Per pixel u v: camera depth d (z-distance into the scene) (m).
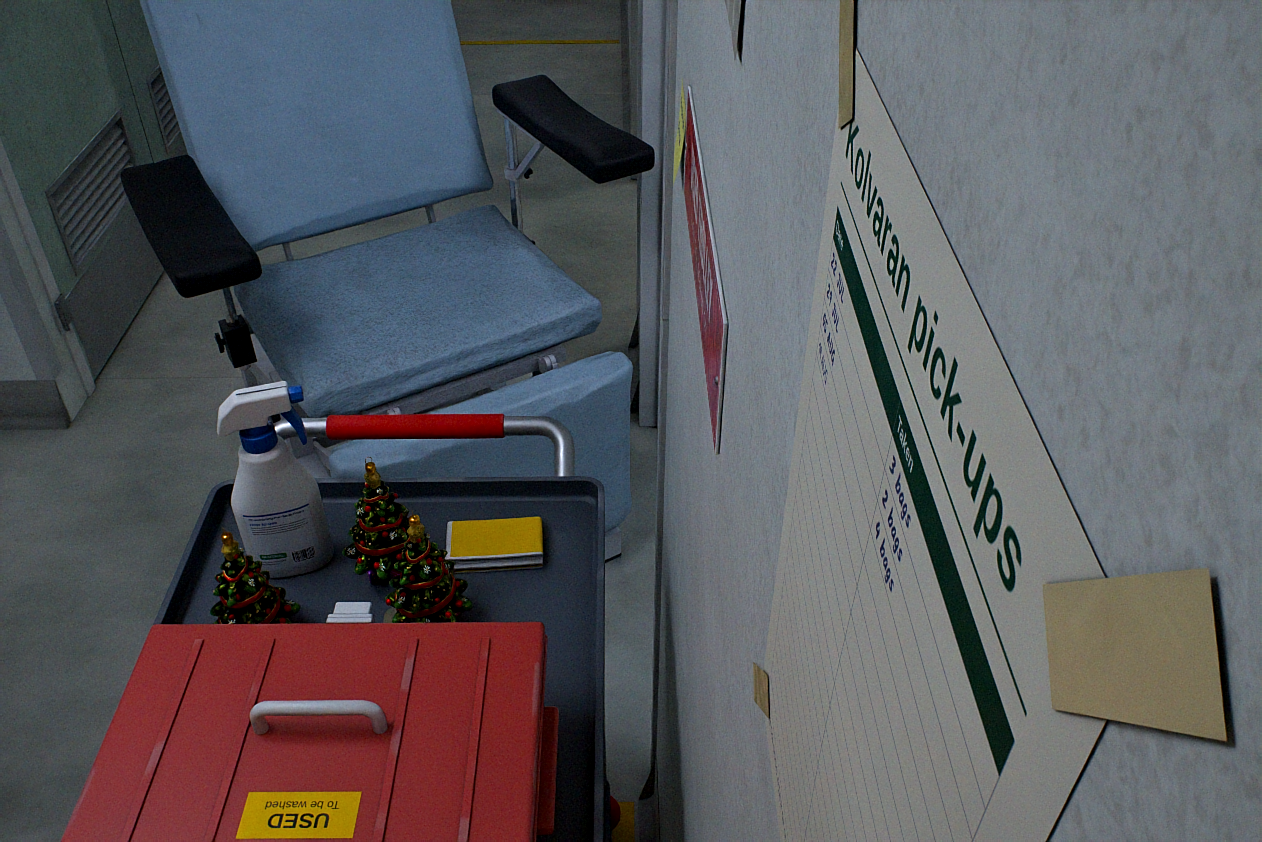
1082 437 0.147
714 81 0.687
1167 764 0.125
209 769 0.861
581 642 1.123
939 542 0.211
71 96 2.796
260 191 2.147
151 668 0.940
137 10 3.188
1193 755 0.119
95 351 2.921
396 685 0.927
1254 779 0.107
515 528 1.227
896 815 0.242
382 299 2.100
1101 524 0.142
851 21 0.283
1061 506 0.153
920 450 0.224
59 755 2.006
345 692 0.921
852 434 0.287
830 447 0.316
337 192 2.222
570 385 2.034
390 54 2.208
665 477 1.440
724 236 0.633
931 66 0.216
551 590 1.180
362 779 0.854
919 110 0.225
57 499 2.560
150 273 3.273
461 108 2.309
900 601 0.239
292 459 1.126
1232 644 0.111
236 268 1.710
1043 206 0.160
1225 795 0.112
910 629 0.231
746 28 0.518
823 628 0.324
